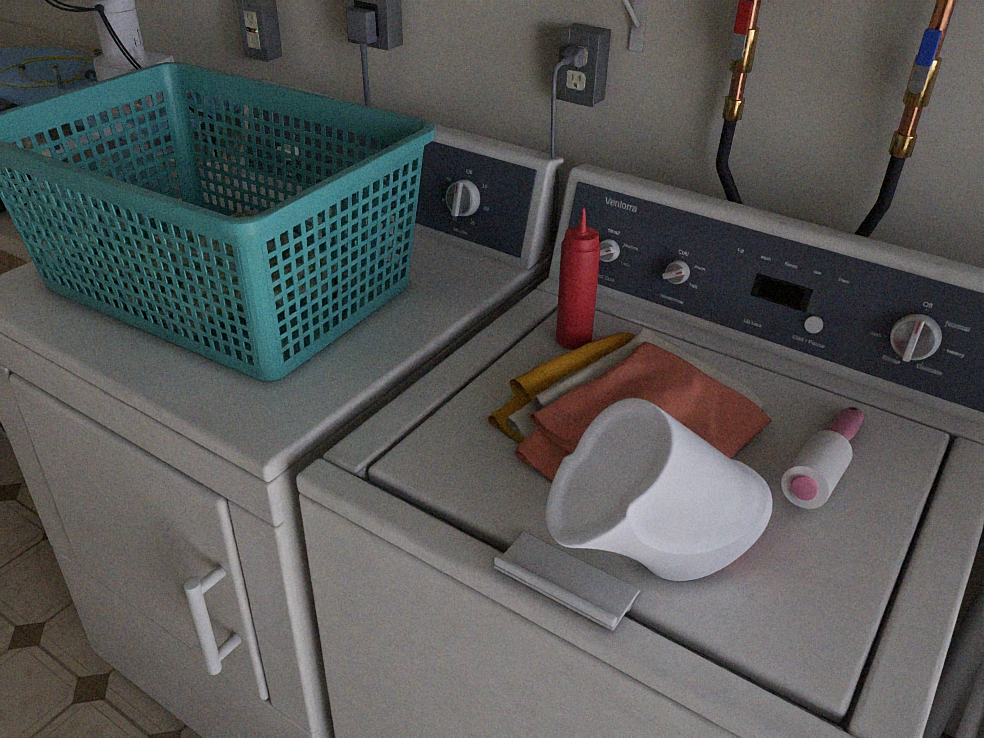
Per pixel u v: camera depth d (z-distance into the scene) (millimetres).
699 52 1302
